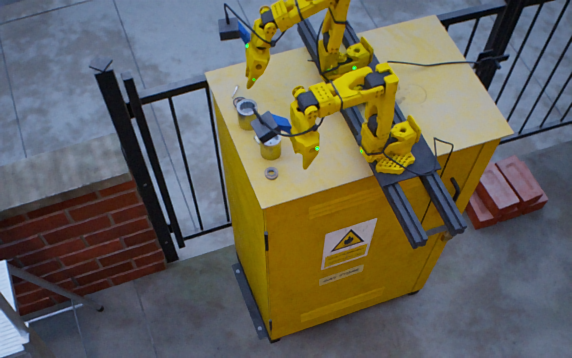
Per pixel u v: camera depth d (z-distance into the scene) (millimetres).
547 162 2413
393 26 1414
